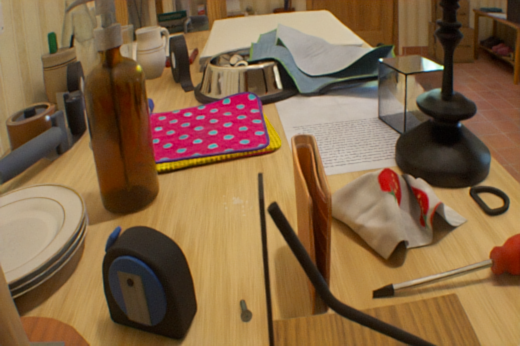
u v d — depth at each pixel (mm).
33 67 886
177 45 890
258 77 769
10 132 650
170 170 584
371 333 296
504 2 4029
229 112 719
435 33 487
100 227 476
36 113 694
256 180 541
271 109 748
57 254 389
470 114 485
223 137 634
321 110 724
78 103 708
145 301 319
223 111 725
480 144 514
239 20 1380
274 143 612
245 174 557
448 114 483
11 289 342
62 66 852
